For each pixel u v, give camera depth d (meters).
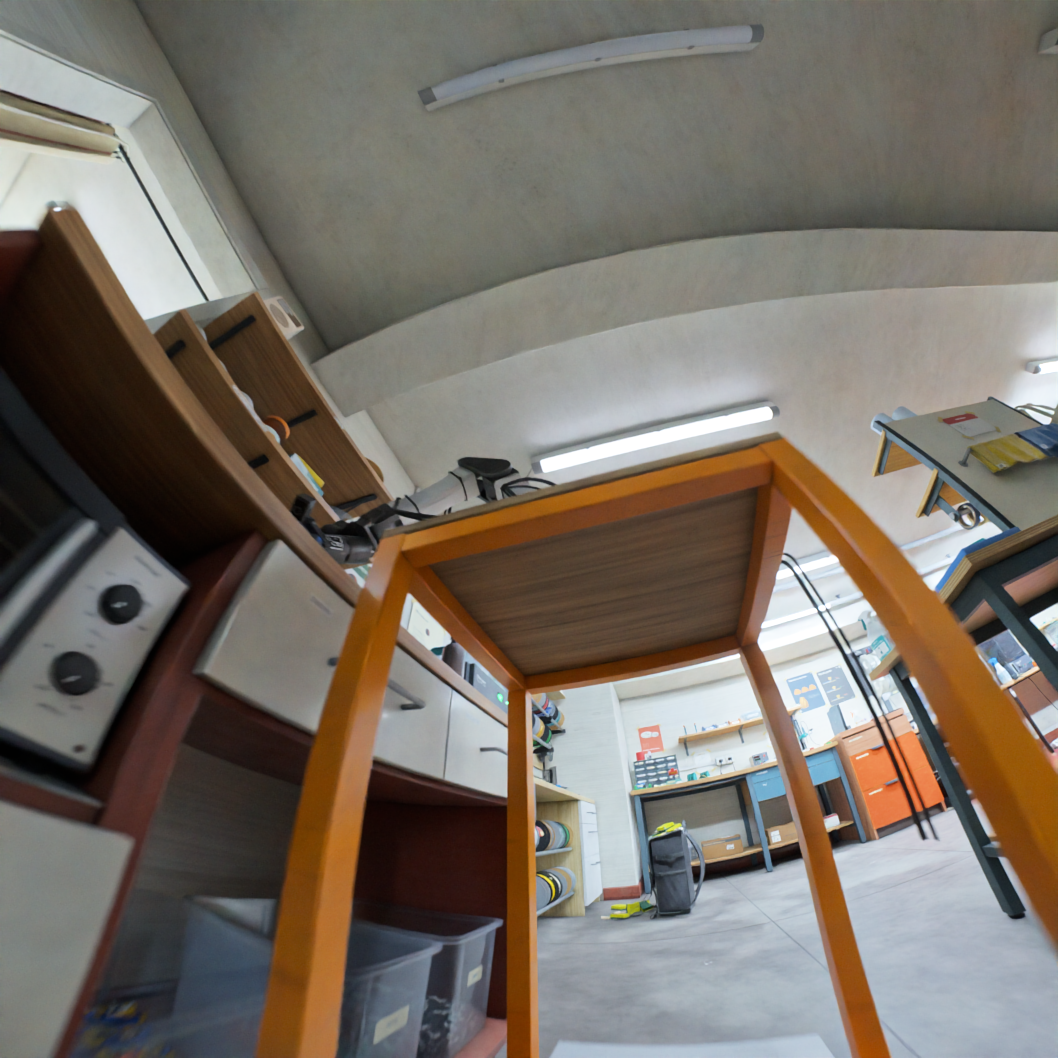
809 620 3.021
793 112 0.673
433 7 0.483
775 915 0.778
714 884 1.610
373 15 0.484
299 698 0.305
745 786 2.310
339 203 1.058
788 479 0.285
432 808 0.744
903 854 0.869
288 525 0.358
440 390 1.693
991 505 0.609
